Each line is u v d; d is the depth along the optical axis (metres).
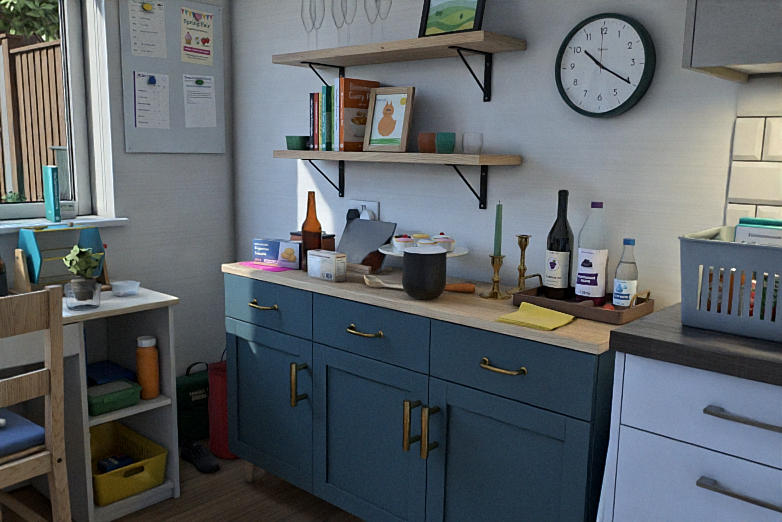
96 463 2.580
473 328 1.749
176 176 2.844
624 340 1.268
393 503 2.023
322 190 2.680
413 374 1.902
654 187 1.825
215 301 3.060
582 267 1.857
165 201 2.821
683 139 1.763
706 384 1.201
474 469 1.808
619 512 1.338
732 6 1.300
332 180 2.636
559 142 1.992
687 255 1.291
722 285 1.280
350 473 2.134
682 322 1.325
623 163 1.874
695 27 1.347
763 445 1.151
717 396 1.191
